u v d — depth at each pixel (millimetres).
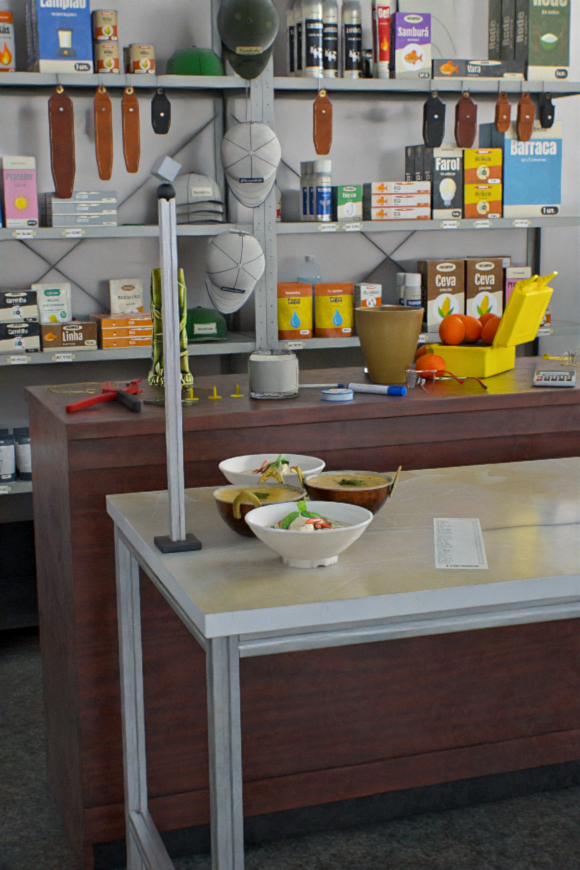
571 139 4677
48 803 2862
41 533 2764
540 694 2779
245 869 2561
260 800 2592
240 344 3977
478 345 2898
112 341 3859
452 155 4121
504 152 4181
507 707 2757
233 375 2960
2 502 4214
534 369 2976
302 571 1779
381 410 2517
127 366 4277
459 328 2869
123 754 2352
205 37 4188
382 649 2636
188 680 2508
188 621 1741
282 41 4273
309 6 3899
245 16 3715
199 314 4045
